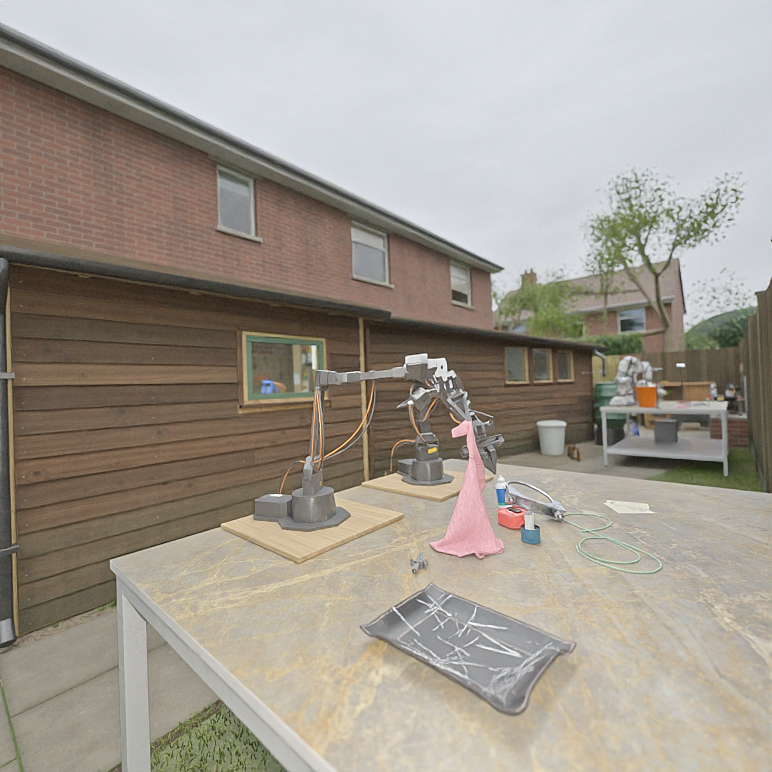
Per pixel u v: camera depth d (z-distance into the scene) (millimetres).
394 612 661
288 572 869
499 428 6241
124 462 2342
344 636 637
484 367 6100
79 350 2201
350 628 658
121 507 2322
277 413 3157
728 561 845
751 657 557
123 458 2341
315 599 753
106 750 1330
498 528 1086
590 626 640
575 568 839
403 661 574
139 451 2409
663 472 4917
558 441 6214
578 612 680
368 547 989
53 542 2087
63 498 2122
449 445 5685
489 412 6137
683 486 1432
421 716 478
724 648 577
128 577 873
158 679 1653
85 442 2206
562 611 684
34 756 1317
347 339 3752
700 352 9238
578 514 1175
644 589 746
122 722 955
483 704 492
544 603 711
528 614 679
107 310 2307
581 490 1429
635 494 1355
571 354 7307
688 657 561
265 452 3058
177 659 1774
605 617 663
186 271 2486
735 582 759
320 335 3475
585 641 604
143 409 2434
